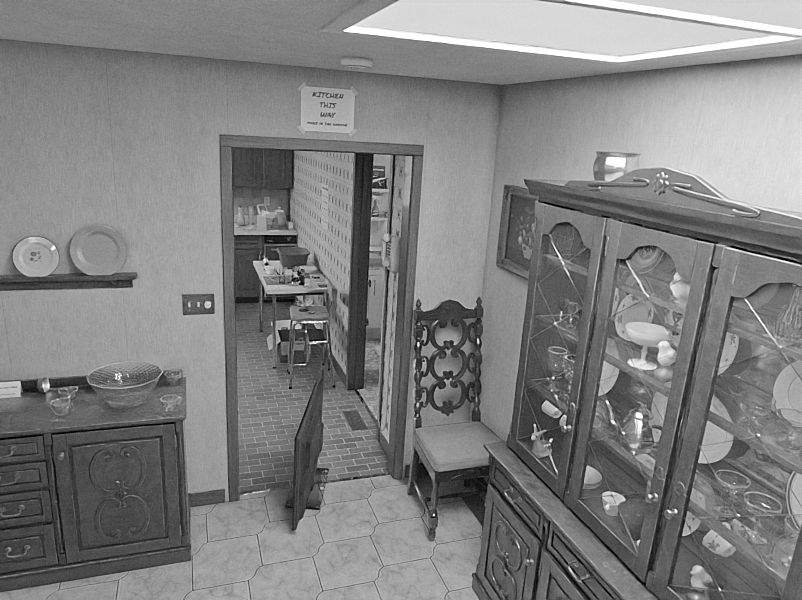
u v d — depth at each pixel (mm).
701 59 1981
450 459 3250
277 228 7502
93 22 1975
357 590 2964
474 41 1907
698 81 2111
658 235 1831
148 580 2947
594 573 2089
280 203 7812
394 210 3872
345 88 3140
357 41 2045
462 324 3599
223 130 3008
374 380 5449
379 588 2985
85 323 3057
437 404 3880
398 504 3664
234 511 3506
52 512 2870
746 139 1939
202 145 2997
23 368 3023
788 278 1438
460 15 1564
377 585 3004
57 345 3044
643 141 2375
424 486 3867
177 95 2898
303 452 3337
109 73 2783
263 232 7228
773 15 1349
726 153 2013
